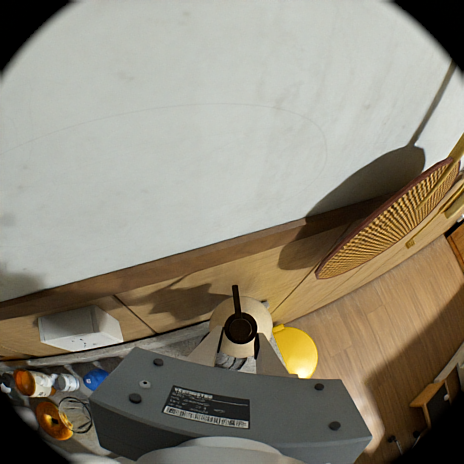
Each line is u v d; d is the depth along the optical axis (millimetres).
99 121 91
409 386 1128
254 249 252
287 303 668
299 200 216
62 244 146
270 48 89
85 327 221
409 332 1341
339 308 1424
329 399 109
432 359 1219
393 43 93
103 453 321
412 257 1668
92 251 167
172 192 150
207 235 209
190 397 102
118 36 63
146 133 108
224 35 79
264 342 209
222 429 83
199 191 159
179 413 88
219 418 90
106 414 79
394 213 220
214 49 83
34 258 143
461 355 1136
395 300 1467
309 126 142
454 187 447
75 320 223
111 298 237
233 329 205
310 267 418
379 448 900
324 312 1406
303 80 110
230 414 93
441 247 1759
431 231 965
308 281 517
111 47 66
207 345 185
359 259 344
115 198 135
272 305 598
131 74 80
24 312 188
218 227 205
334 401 107
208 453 55
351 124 151
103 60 69
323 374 1205
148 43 71
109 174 119
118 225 156
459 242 1650
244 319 213
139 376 109
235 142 135
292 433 82
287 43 89
